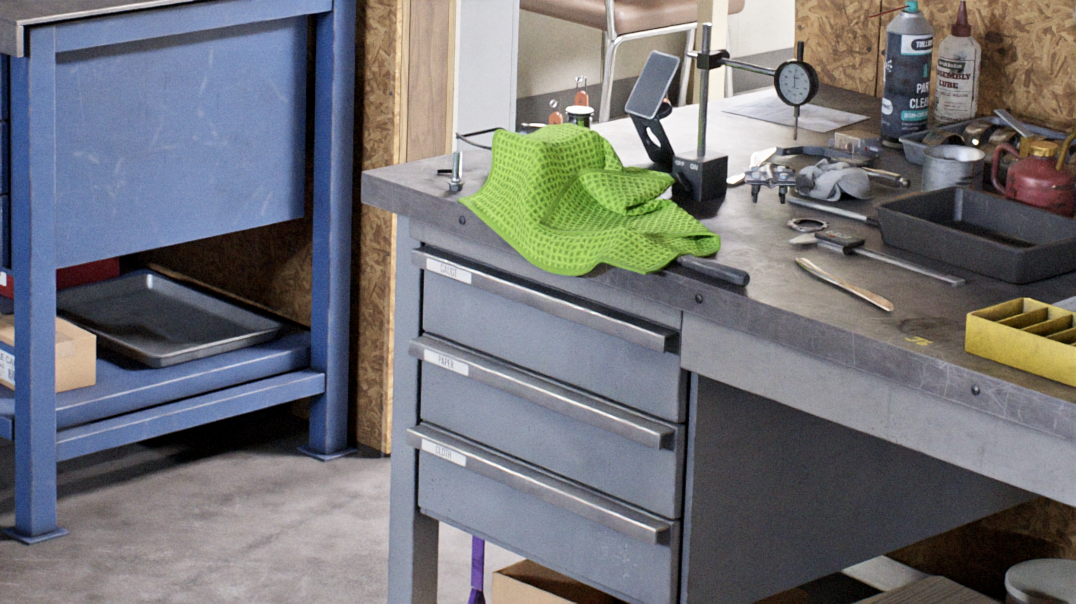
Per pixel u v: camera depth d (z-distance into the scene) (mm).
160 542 5164
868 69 4641
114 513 5282
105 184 5182
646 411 3814
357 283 5581
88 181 5156
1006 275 3710
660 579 3837
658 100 4085
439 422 4100
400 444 4181
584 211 3907
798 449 3933
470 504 4078
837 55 4682
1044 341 3368
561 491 3908
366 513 5330
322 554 5142
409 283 4120
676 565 3829
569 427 3918
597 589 4349
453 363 4021
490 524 4054
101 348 5516
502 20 6043
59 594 4936
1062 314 3476
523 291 3905
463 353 4032
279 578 5036
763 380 3640
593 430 3887
